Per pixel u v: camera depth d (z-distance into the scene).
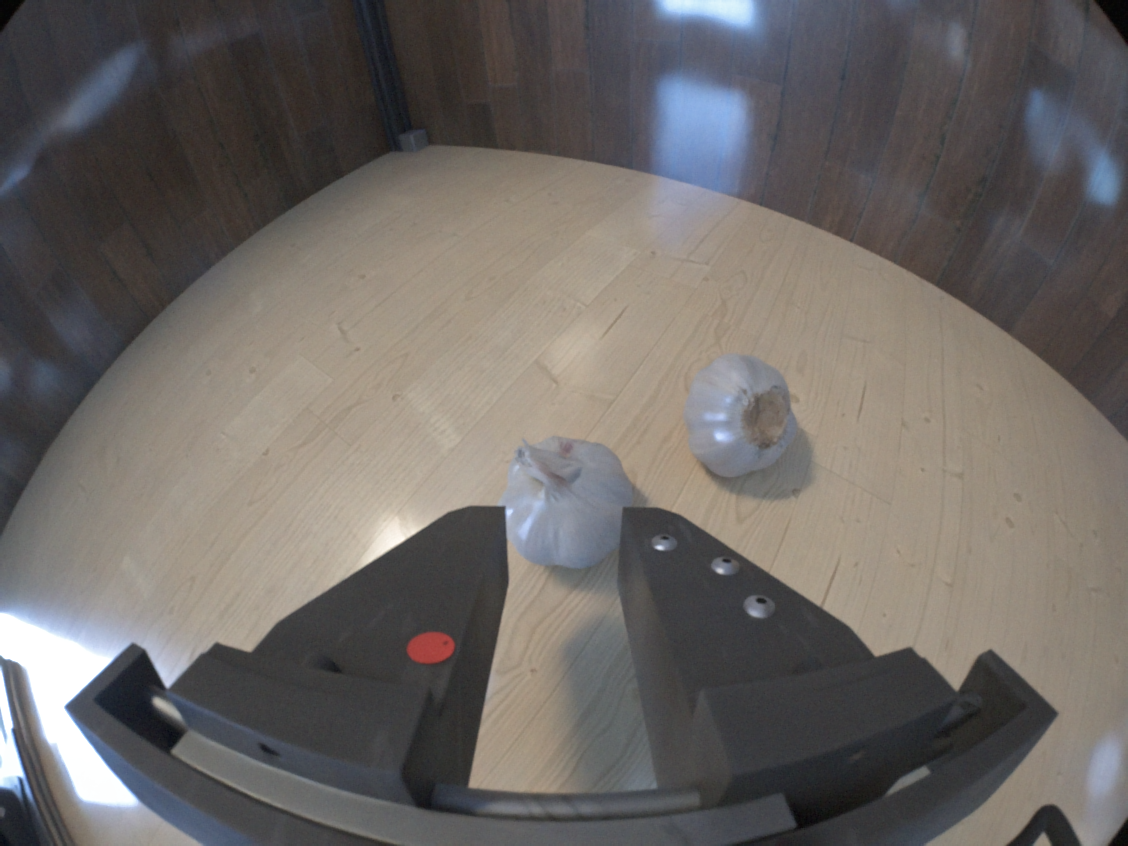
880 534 0.151
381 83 0.389
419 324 0.246
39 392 0.203
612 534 0.135
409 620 0.062
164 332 0.296
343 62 0.345
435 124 0.445
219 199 0.325
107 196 0.202
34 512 0.181
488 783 0.112
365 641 0.056
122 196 0.219
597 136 0.357
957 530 0.145
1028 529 0.134
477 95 0.381
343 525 0.173
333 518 0.175
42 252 0.158
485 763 0.117
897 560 0.143
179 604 0.148
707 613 0.065
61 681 0.103
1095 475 0.137
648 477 0.178
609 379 0.210
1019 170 0.133
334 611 0.062
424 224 0.327
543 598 0.152
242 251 0.365
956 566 0.135
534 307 0.246
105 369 0.280
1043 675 0.087
